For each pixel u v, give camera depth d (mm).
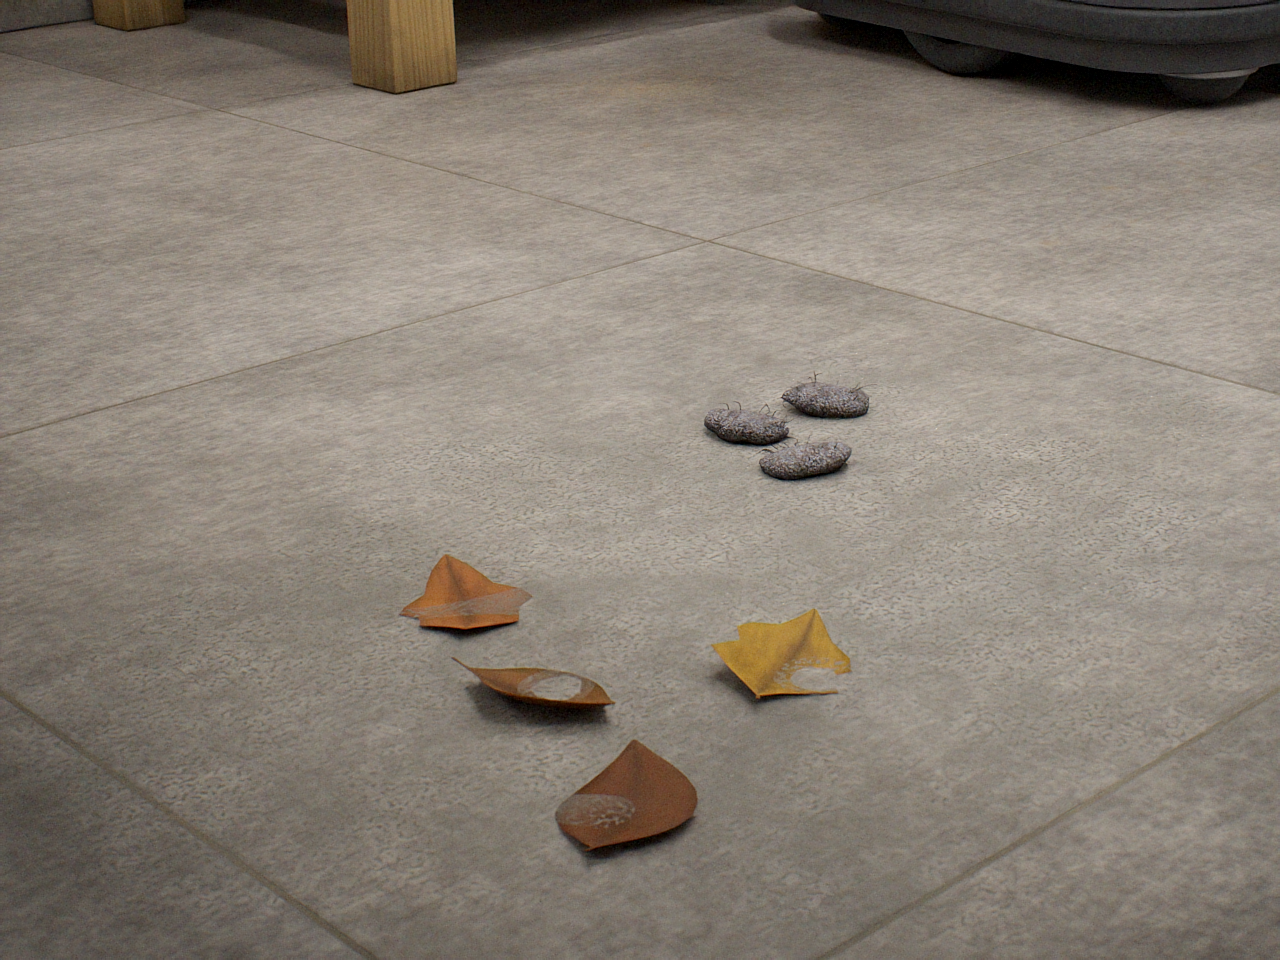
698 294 1358
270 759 815
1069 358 1225
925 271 1391
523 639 906
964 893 719
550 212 1553
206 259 1460
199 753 821
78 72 2092
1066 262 1402
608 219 1531
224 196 1620
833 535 999
